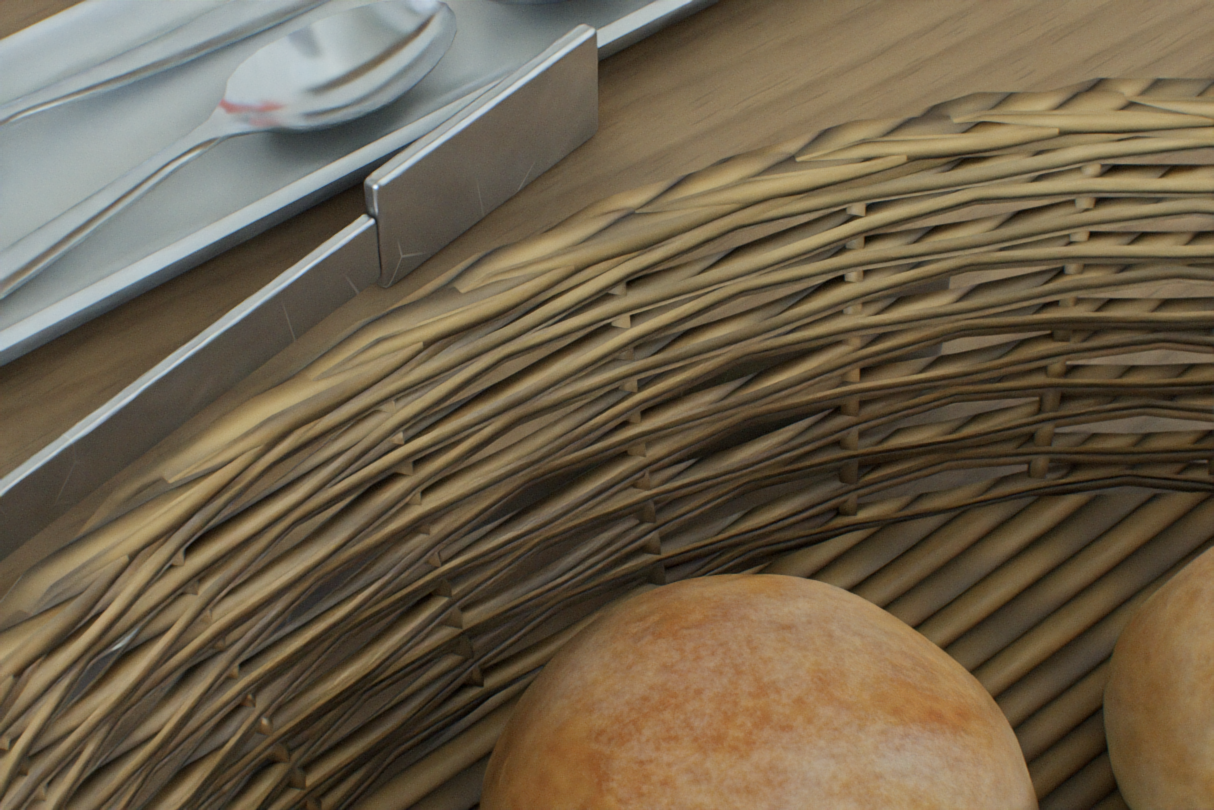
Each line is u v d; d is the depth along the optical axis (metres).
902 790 0.414
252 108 0.568
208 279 0.552
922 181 0.473
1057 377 0.502
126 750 0.427
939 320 0.489
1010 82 0.589
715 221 0.462
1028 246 0.488
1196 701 0.438
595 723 0.423
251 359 0.528
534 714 0.434
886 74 0.590
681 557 0.494
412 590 0.464
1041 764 0.472
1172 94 0.473
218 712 0.442
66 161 0.566
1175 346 0.502
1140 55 0.595
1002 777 0.425
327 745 0.482
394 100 0.566
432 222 0.549
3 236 0.553
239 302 0.548
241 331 0.521
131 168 0.565
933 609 0.493
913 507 0.507
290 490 0.437
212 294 0.550
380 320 0.439
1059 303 0.495
